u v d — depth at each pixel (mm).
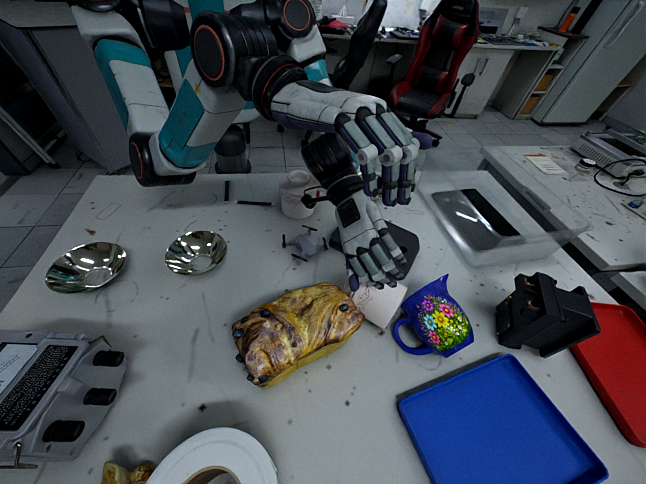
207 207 761
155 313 545
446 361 536
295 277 634
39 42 1399
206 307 564
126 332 516
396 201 259
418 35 2656
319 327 415
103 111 1716
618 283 771
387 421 459
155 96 544
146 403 445
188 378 474
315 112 239
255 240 697
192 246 640
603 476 428
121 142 1877
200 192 800
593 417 498
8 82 1786
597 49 2829
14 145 1872
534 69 3149
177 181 538
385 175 244
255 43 288
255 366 377
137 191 777
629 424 477
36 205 1760
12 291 1374
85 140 1811
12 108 1777
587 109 3307
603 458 460
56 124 2226
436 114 2397
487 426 466
